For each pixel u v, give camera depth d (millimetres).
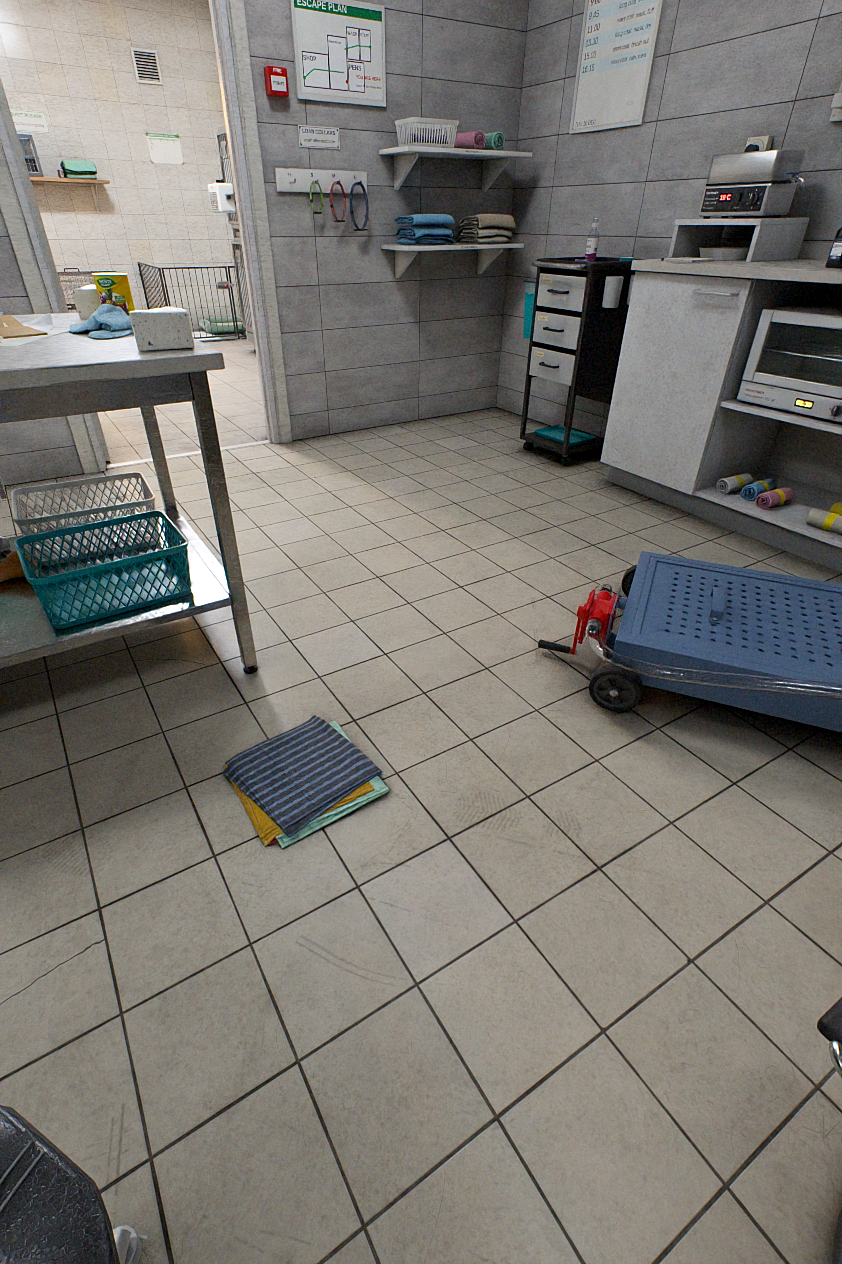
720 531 2448
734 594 1684
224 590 1571
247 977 1010
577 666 1709
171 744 1452
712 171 2281
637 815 1284
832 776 1378
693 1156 825
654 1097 878
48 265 2576
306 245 3001
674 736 1480
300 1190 795
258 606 1969
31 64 5230
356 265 3166
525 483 2892
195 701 1581
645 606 1622
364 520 2534
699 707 1568
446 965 1026
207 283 6604
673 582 1739
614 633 1716
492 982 1004
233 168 2753
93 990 995
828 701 1364
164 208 6118
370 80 2813
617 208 2923
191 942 1058
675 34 2509
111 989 996
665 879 1161
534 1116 858
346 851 1208
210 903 1117
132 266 6201
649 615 1594
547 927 1081
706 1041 937
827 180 2221
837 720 1378
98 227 5927
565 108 3009
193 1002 979
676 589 1706
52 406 1157
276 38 2584
